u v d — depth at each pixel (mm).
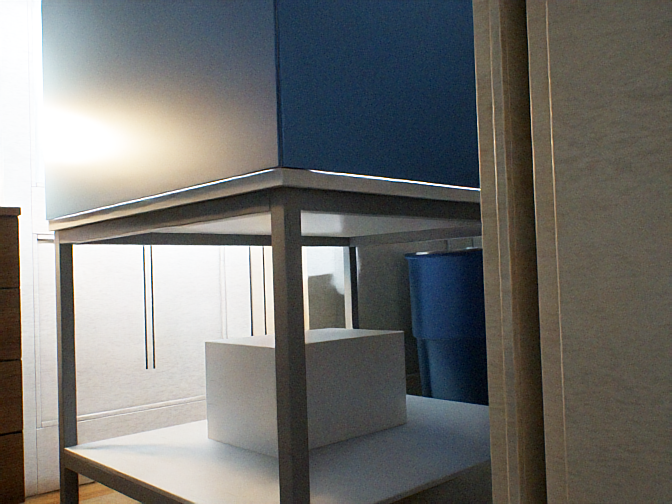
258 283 2476
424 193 1202
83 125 1473
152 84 1244
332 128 1043
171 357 2290
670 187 546
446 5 1263
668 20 547
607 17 584
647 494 562
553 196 634
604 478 589
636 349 568
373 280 2586
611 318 584
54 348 2028
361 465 1369
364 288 2554
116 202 1356
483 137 723
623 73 574
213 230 1800
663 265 551
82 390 2080
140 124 1280
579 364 606
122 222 1373
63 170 1556
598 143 591
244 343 1561
